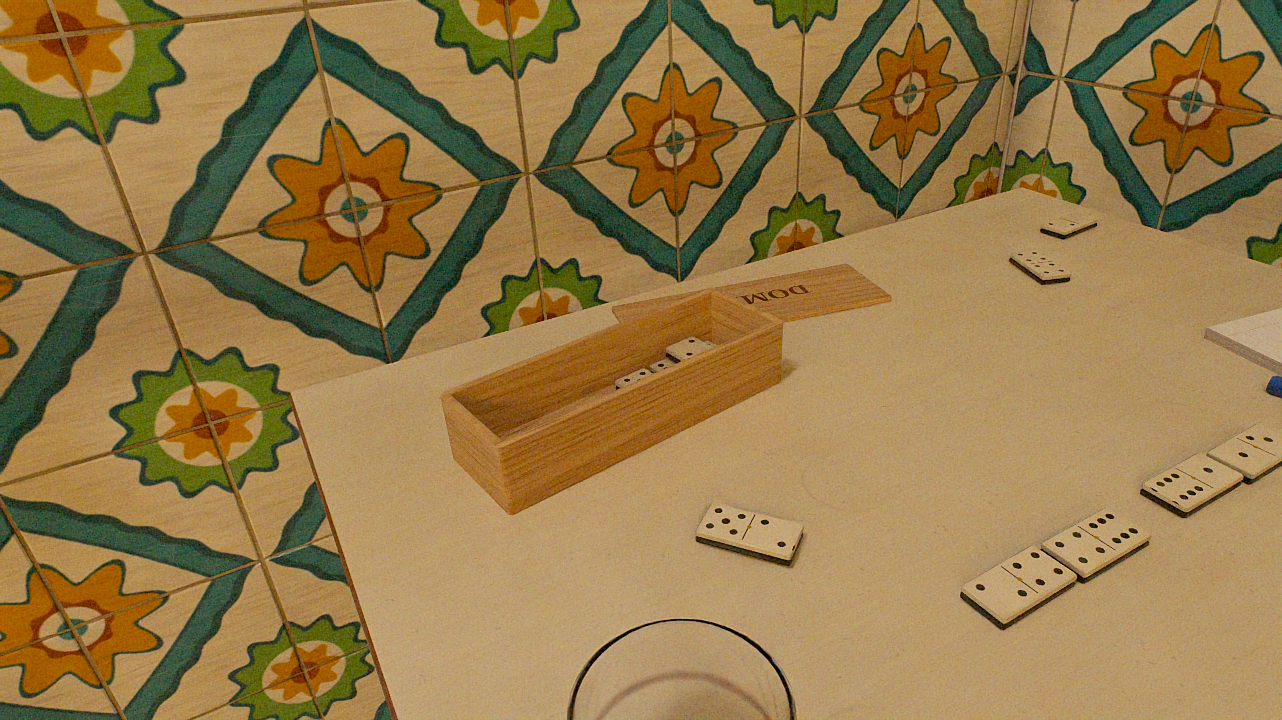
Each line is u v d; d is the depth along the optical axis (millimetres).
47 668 652
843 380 532
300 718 797
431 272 673
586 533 419
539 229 705
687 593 381
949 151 913
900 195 905
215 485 657
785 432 486
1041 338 566
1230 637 345
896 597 373
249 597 714
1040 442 466
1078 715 317
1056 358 543
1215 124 756
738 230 812
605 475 460
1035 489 432
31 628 633
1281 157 718
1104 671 334
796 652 349
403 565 406
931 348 562
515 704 334
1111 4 806
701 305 553
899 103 847
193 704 732
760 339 504
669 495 442
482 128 644
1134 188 839
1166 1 762
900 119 857
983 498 428
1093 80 843
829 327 595
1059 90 878
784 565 393
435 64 607
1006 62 902
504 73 634
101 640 665
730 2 704
